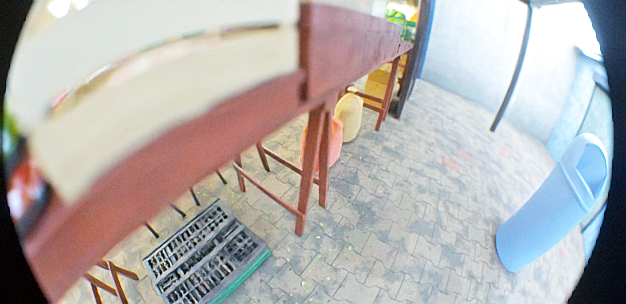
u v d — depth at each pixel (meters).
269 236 0.906
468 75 2.698
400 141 1.631
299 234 0.901
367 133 1.718
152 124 0.146
